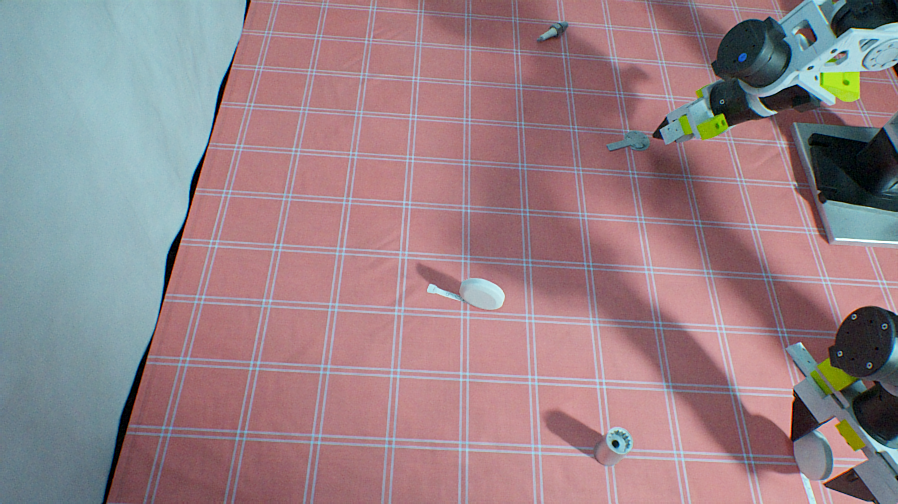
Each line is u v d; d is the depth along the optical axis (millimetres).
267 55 1002
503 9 1101
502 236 854
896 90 1064
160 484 661
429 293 801
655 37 1091
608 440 672
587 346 778
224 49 957
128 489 656
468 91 991
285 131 923
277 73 983
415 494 674
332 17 1060
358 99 966
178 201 807
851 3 674
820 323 817
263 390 721
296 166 891
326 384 730
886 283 857
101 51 591
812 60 673
